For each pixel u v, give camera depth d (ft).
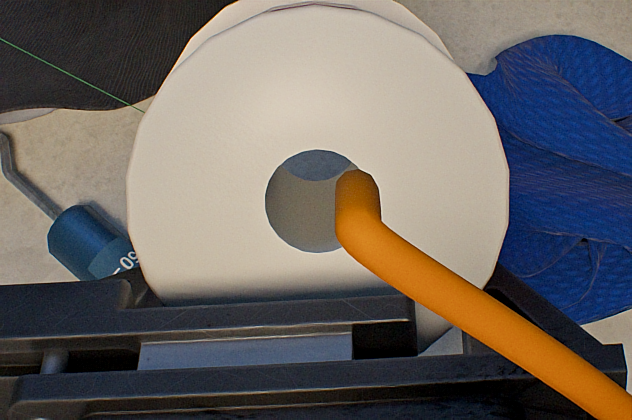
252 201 0.982
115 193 2.002
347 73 0.963
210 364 0.878
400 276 0.458
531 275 1.815
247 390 0.846
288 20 0.955
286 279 0.995
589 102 1.924
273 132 0.972
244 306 0.905
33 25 2.096
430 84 0.966
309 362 0.861
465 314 0.472
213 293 0.996
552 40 1.988
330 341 0.885
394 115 0.970
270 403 0.850
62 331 0.899
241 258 0.991
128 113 2.053
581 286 1.880
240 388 0.848
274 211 1.035
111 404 0.852
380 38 0.958
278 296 0.998
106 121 2.048
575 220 1.842
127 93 2.016
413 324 0.886
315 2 1.174
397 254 0.455
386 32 0.958
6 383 0.922
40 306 0.920
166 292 0.996
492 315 0.477
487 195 0.984
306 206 1.118
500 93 1.900
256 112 0.968
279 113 0.969
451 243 0.991
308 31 0.956
